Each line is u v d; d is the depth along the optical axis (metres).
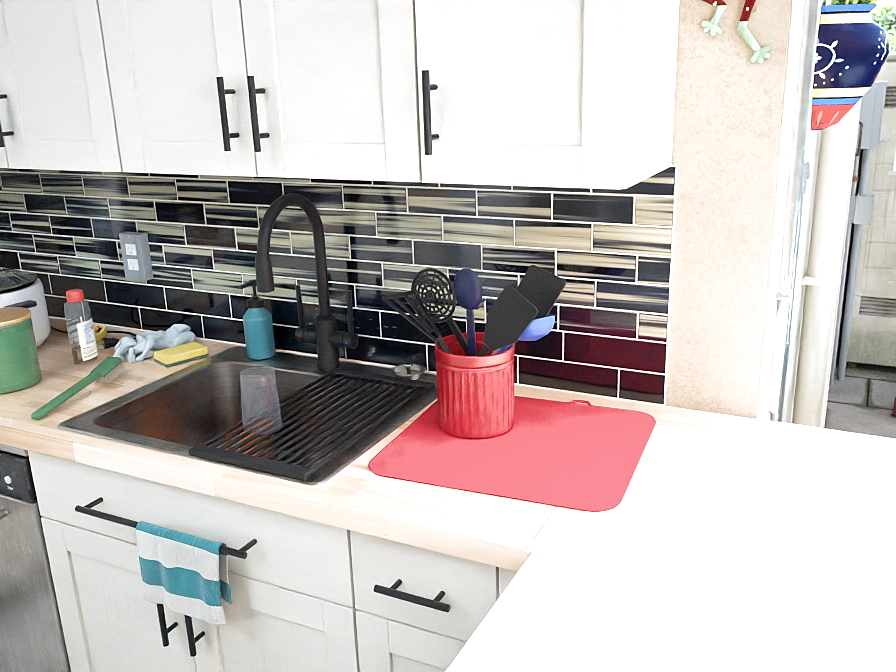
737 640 0.981
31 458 1.675
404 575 1.318
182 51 1.544
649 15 1.276
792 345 2.272
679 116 1.496
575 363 1.715
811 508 1.263
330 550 1.375
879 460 1.406
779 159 1.443
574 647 0.977
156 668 1.700
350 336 1.860
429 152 1.329
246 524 1.448
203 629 1.583
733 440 1.497
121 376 1.917
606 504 1.282
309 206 1.774
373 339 1.924
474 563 1.249
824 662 0.941
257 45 1.459
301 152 1.481
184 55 1.545
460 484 1.358
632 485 1.349
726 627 1.004
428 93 1.303
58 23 1.661
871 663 0.937
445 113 1.337
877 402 3.989
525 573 1.123
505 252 1.713
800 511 1.256
